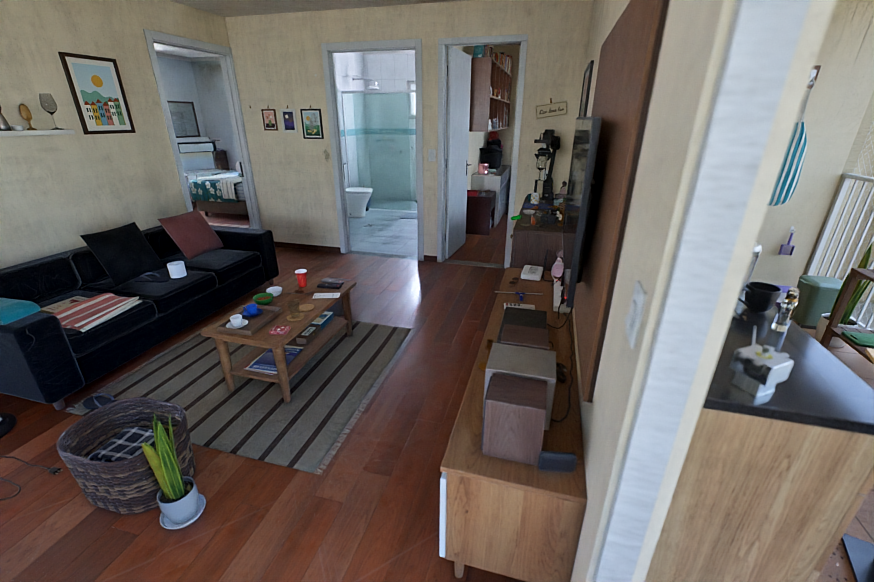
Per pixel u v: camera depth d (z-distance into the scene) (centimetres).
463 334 302.2
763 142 54.7
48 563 146.5
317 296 262.1
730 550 108.8
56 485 177.5
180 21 365.3
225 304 328.5
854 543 152.1
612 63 139.6
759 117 53.8
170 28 356.8
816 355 111.5
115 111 318.8
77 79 291.3
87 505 168.5
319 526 160.1
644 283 76.2
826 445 91.0
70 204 296.6
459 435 130.9
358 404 227.4
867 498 172.7
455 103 411.5
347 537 156.0
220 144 847.7
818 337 292.5
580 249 119.4
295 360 243.3
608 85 143.9
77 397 233.1
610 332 104.0
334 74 411.2
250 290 355.4
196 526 160.0
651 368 71.2
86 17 293.6
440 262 452.1
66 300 256.4
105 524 160.6
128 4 320.6
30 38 264.1
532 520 117.3
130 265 290.8
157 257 312.0
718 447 98.3
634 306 77.2
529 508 115.8
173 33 360.1
